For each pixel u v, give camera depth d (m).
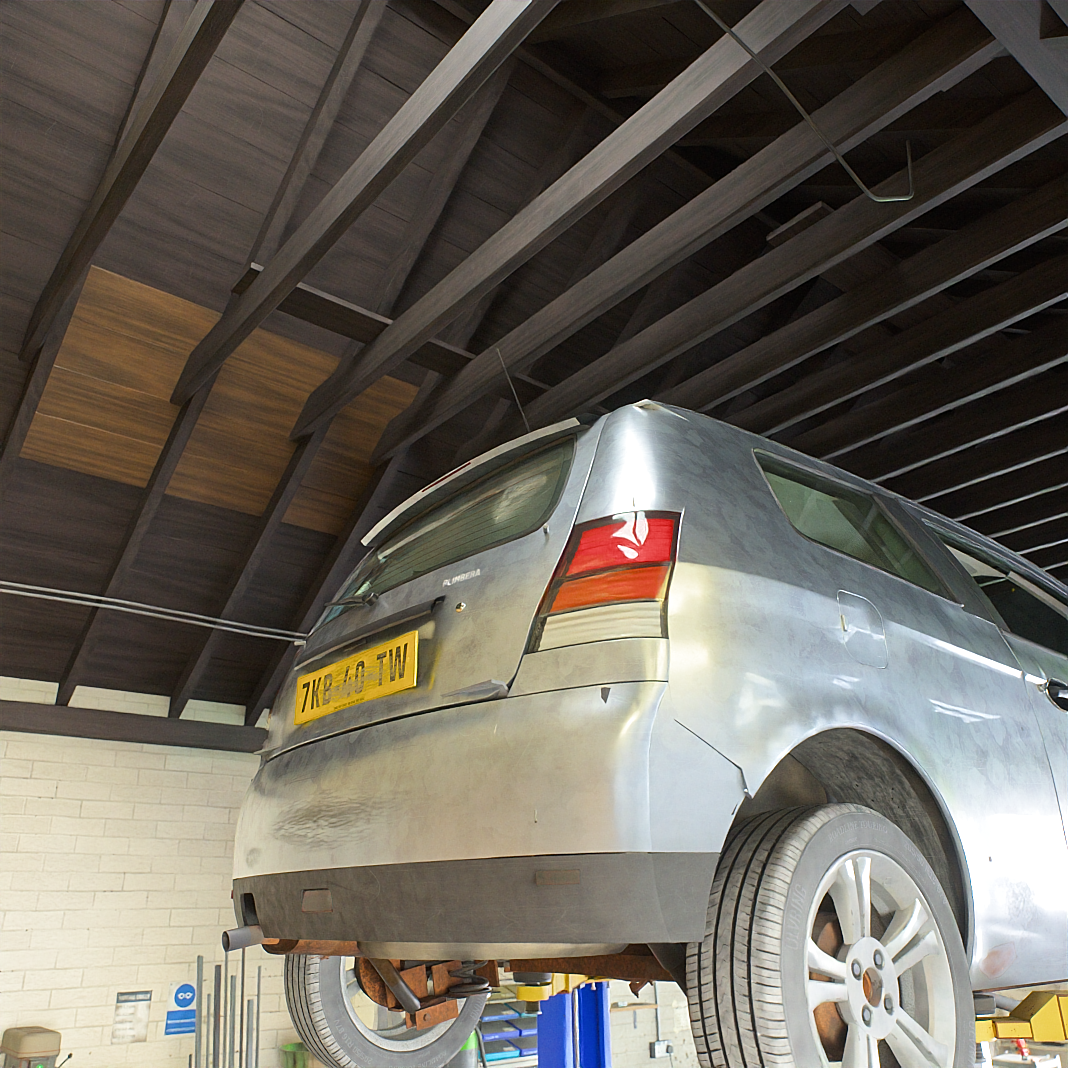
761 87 3.135
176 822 4.347
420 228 3.550
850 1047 1.514
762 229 4.272
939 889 1.751
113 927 4.051
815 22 2.107
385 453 4.060
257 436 3.886
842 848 1.607
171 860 4.283
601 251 3.914
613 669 1.577
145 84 2.932
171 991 4.116
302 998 2.465
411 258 3.605
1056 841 2.116
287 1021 4.392
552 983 3.008
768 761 1.561
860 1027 1.536
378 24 3.174
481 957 1.705
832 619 1.817
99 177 3.111
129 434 3.665
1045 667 2.415
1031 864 2.019
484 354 3.584
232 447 3.870
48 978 3.845
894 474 4.327
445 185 3.492
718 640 1.629
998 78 2.516
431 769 1.671
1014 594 4.430
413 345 3.285
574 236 3.925
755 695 1.613
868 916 1.626
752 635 1.668
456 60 2.291
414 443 4.211
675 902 1.446
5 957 3.774
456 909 1.565
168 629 4.272
